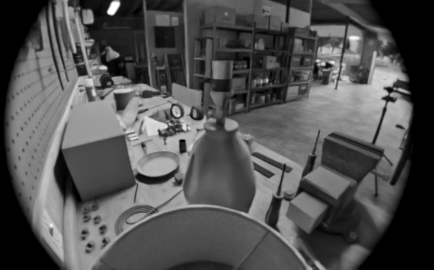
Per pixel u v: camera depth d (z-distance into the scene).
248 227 0.207
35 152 0.264
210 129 0.271
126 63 8.602
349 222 0.367
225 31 3.470
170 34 5.221
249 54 4.011
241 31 3.565
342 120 3.520
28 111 0.267
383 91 6.901
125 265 0.200
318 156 2.287
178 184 0.532
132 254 0.204
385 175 0.401
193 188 0.286
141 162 0.609
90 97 1.312
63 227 0.337
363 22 6.521
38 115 0.318
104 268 0.159
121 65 8.584
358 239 0.331
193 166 0.287
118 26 8.266
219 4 3.197
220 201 0.271
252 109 4.164
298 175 0.566
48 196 0.321
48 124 0.376
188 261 0.319
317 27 8.950
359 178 0.343
